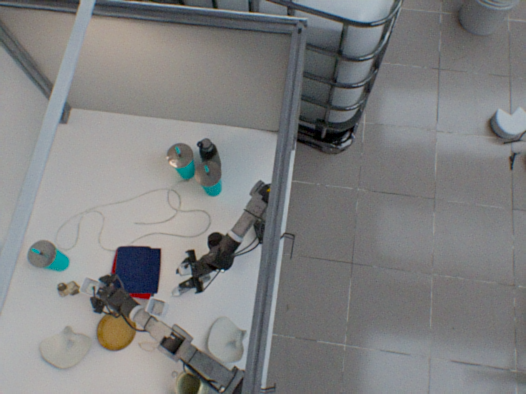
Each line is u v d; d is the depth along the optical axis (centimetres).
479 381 248.5
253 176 207.0
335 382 250.0
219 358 178.4
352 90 231.7
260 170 207.8
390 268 268.4
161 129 215.3
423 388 248.1
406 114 298.7
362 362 252.8
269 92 183.7
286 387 249.8
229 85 182.9
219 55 165.4
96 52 174.1
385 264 269.1
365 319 259.8
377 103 301.7
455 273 266.6
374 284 265.7
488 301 261.3
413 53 312.8
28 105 192.4
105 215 202.9
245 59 165.5
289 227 277.3
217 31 153.3
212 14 143.8
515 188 281.6
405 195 281.9
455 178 284.5
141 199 204.9
